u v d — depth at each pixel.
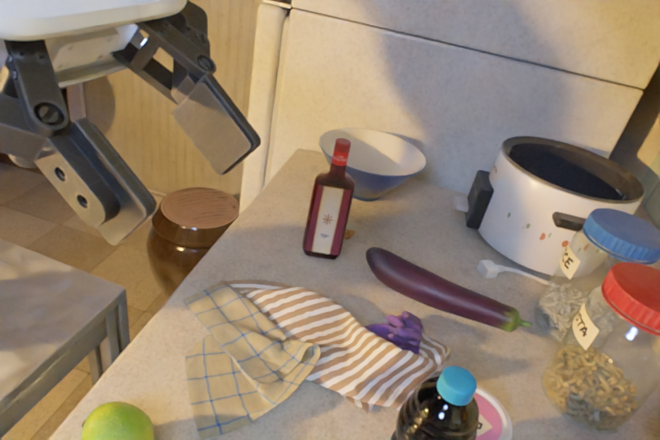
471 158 0.929
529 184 0.679
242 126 0.220
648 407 0.551
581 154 0.804
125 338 0.652
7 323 0.536
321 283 0.640
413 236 0.777
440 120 0.909
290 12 0.925
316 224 0.651
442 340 0.587
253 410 0.455
